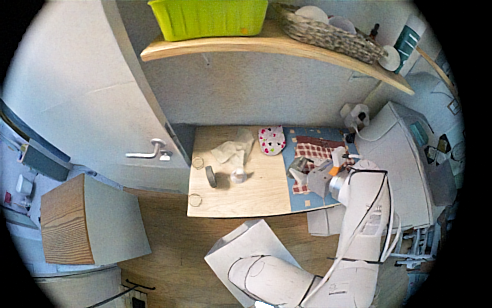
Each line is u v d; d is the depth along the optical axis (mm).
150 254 1116
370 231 133
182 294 934
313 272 1005
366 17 204
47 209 531
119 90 274
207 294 949
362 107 468
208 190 566
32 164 792
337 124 706
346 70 402
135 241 982
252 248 556
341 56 202
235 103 599
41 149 936
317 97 546
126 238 888
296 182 565
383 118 478
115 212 915
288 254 533
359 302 67
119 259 678
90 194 712
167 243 1186
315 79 466
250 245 563
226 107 620
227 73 467
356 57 205
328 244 1131
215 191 564
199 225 1285
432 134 338
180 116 663
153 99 345
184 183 1004
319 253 1098
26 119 275
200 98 569
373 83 419
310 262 1064
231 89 532
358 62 202
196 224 1289
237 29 193
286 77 473
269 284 154
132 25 272
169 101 572
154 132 436
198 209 530
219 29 195
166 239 1205
